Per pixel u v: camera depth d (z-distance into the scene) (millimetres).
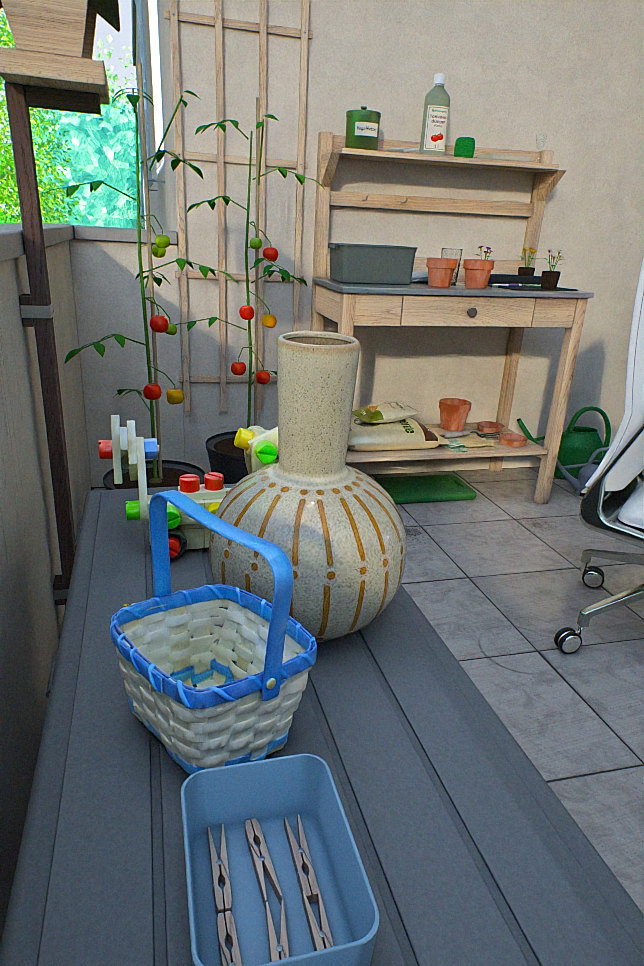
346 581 724
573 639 1750
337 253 2380
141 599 900
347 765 639
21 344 1309
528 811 600
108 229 2359
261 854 530
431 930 496
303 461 752
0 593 1020
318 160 2448
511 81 2550
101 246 2391
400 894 520
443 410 2863
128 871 528
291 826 566
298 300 2621
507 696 1598
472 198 2672
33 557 1314
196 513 614
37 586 1344
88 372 2536
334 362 704
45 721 685
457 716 712
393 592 788
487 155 2498
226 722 566
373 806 596
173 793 599
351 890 479
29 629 1239
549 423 2669
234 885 515
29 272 1296
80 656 778
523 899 522
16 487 1181
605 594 2088
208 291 2540
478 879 536
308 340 778
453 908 512
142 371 2586
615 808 1305
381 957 476
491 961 478
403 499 2688
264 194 2448
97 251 2394
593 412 3201
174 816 576
